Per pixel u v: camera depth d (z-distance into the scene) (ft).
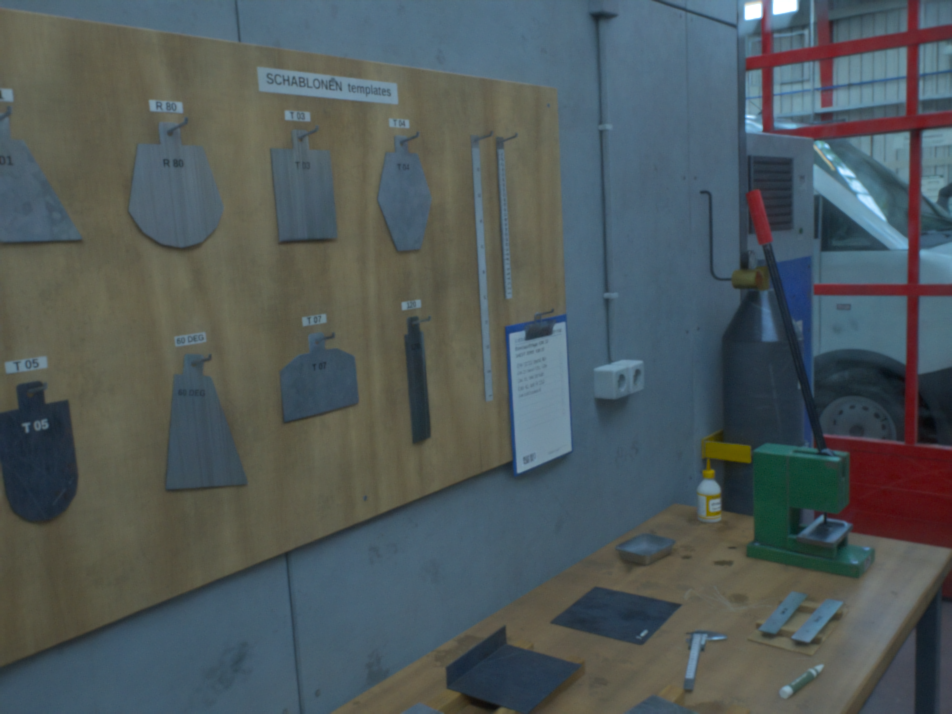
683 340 8.286
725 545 7.049
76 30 3.659
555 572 6.783
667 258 7.955
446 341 5.569
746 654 5.312
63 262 3.666
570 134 6.643
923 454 12.281
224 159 4.242
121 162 3.840
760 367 8.303
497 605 6.226
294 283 4.609
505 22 5.967
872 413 17.116
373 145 4.997
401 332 5.249
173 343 4.079
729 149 8.872
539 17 6.264
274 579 4.679
